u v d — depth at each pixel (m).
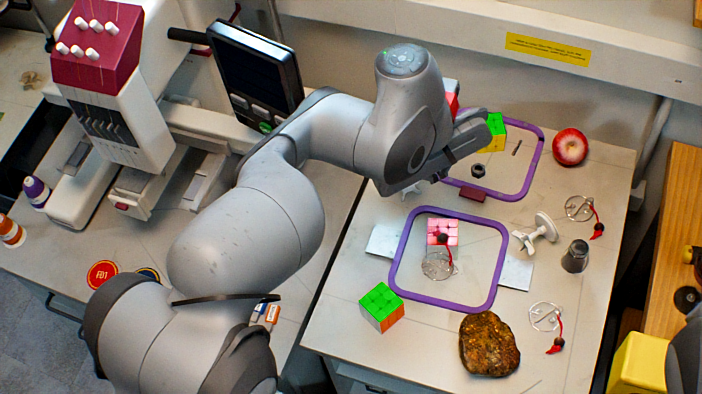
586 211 1.291
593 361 1.137
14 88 1.665
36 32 1.773
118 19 1.046
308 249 0.712
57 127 2.411
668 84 1.204
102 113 1.090
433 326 1.198
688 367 0.557
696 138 1.354
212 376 0.611
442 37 1.324
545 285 1.220
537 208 1.304
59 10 1.773
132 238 1.464
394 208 1.331
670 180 1.241
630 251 1.791
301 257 0.705
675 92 1.213
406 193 1.347
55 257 1.455
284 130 0.860
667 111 1.279
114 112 1.089
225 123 1.312
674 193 1.226
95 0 1.067
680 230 1.185
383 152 0.864
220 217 0.656
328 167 1.517
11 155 1.571
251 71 1.046
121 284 0.674
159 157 1.214
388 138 0.862
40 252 1.465
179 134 1.328
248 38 1.007
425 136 0.886
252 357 0.629
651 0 1.121
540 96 1.432
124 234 1.471
